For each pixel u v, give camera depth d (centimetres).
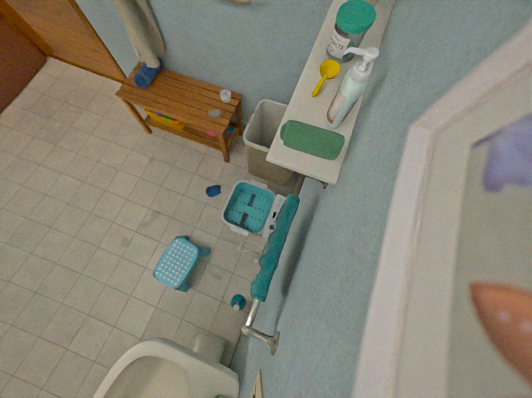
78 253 162.8
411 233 16.5
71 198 175.5
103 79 211.3
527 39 13.3
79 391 138.8
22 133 193.0
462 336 10.9
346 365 20.3
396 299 15.2
